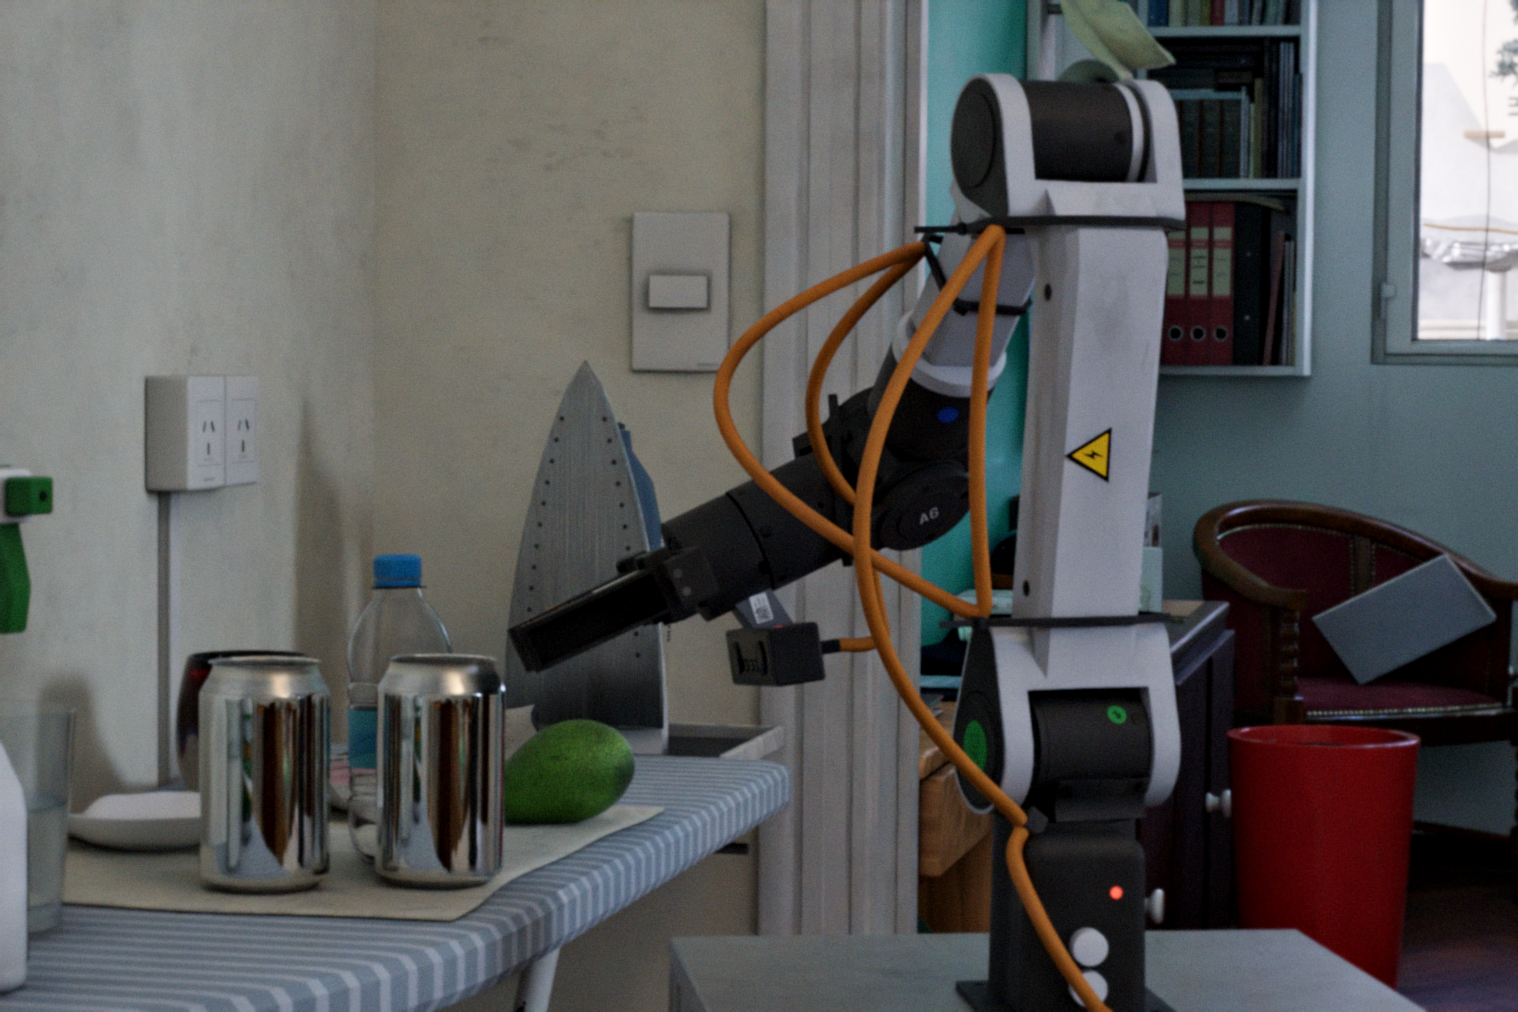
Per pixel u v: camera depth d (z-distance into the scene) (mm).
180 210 2194
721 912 2528
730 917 2527
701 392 2512
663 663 2324
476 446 2555
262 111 2333
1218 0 7241
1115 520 1543
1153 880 4781
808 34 2473
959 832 3069
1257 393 7522
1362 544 7315
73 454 2040
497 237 2543
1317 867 5145
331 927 1594
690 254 2501
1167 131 1559
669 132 2509
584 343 2531
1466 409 7420
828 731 2493
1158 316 1531
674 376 2517
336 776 2110
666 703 2328
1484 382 7408
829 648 1726
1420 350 7488
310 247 2431
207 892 1679
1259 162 7235
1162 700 1566
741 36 2493
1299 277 7213
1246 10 7230
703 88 2501
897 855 2573
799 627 1685
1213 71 7265
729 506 1725
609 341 2527
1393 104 7475
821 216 2473
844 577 2486
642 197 2516
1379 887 5167
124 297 2110
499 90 2537
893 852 2562
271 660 1717
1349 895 5149
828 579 2488
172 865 1769
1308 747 5128
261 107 2331
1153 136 1555
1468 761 7455
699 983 1622
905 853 2571
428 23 2547
